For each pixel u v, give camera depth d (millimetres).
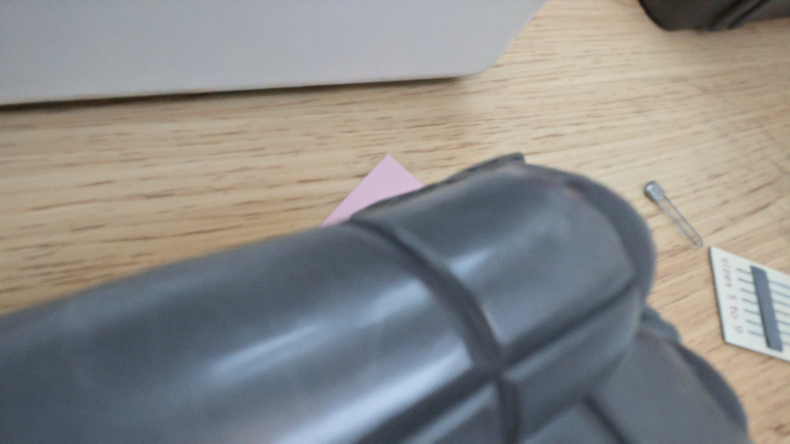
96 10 103
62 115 138
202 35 120
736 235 234
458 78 205
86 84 123
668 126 248
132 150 142
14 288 118
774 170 270
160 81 131
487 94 208
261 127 161
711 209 234
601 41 256
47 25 103
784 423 197
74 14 102
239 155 154
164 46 119
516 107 211
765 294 219
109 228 131
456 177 75
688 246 217
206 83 138
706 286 211
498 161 75
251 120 160
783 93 310
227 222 144
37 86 118
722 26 289
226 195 147
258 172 154
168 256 134
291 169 159
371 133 177
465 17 149
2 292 117
